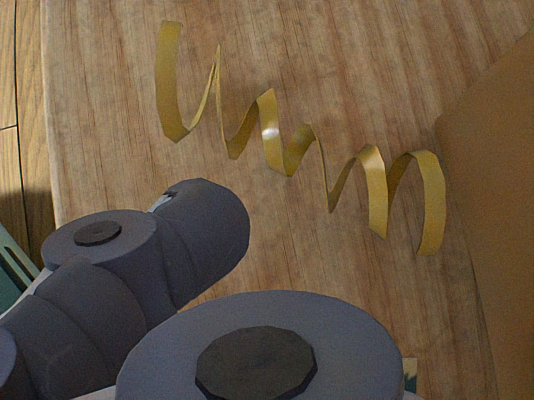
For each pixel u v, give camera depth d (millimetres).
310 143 140
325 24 158
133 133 152
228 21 158
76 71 155
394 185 146
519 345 123
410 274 148
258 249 148
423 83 156
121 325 66
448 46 159
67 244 75
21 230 910
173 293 81
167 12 158
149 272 74
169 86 125
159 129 153
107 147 152
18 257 797
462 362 144
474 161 130
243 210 94
